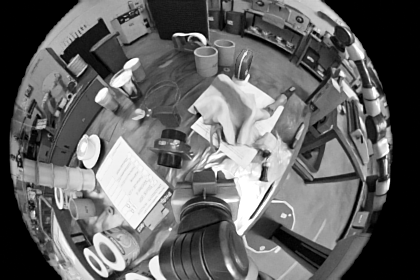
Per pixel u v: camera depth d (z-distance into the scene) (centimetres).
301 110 37.5
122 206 32.9
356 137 25.2
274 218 76.9
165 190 33.7
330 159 105.0
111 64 141.2
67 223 103.5
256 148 35.2
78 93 90.6
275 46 175.5
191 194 16.1
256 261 84.7
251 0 96.1
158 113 31.5
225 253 6.1
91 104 114.8
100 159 38.7
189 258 6.7
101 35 97.4
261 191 31.7
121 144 39.0
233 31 183.9
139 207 32.7
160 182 34.4
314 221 87.0
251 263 8.3
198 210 12.9
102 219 32.0
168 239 9.7
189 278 5.6
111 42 105.9
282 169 32.7
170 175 35.2
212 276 5.2
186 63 48.0
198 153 36.3
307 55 116.4
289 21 89.8
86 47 90.9
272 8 84.5
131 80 34.1
